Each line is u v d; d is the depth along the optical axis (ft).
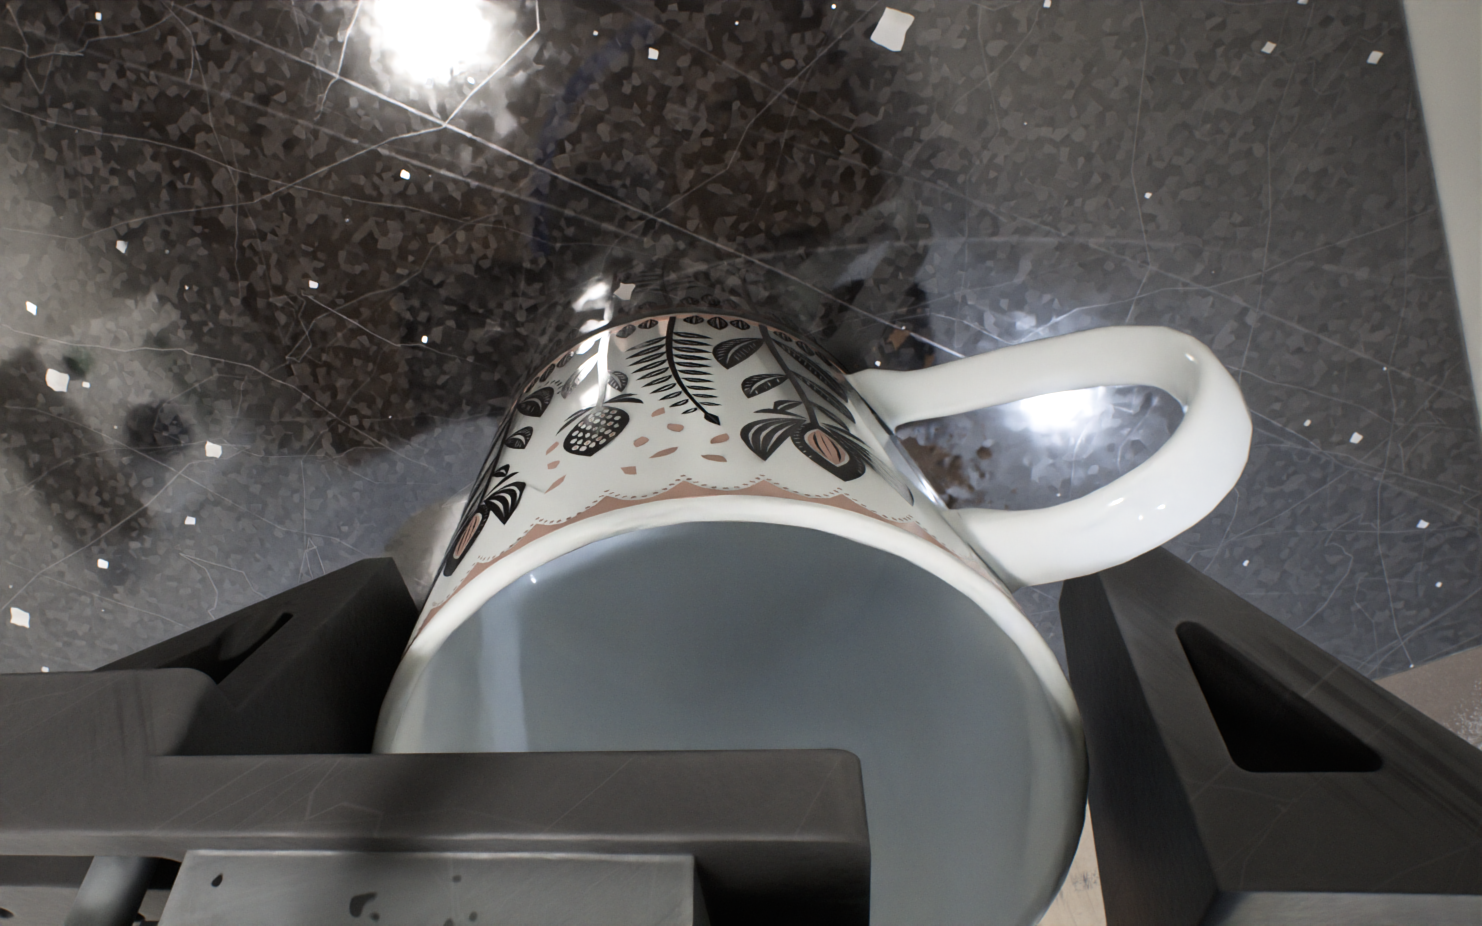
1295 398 0.585
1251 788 0.289
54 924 0.310
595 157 0.557
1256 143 0.532
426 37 0.538
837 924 0.250
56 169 0.580
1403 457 0.595
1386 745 0.291
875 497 0.351
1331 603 0.636
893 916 0.449
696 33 0.529
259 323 0.609
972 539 0.369
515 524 0.368
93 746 0.279
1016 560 0.360
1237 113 0.527
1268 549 0.624
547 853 0.238
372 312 0.601
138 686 0.292
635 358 0.508
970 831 0.437
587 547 0.635
